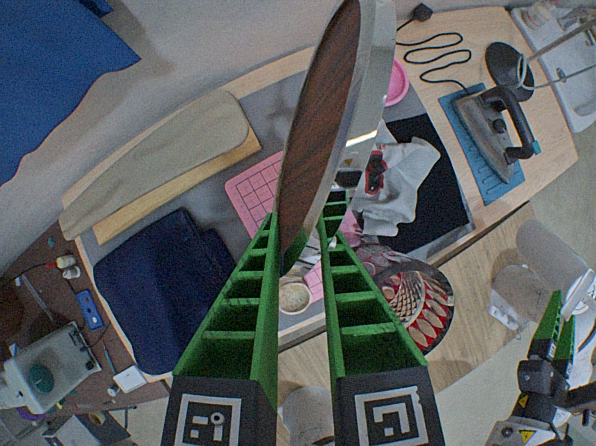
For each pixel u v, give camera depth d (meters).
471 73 0.521
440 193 0.522
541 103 0.524
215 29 0.363
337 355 0.058
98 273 0.501
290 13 0.402
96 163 0.552
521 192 0.537
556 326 0.224
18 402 0.355
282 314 0.533
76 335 0.616
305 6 0.395
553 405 0.170
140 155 0.420
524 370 0.212
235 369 0.075
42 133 0.238
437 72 0.521
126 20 0.245
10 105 0.166
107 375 0.657
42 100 0.190
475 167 0.528
